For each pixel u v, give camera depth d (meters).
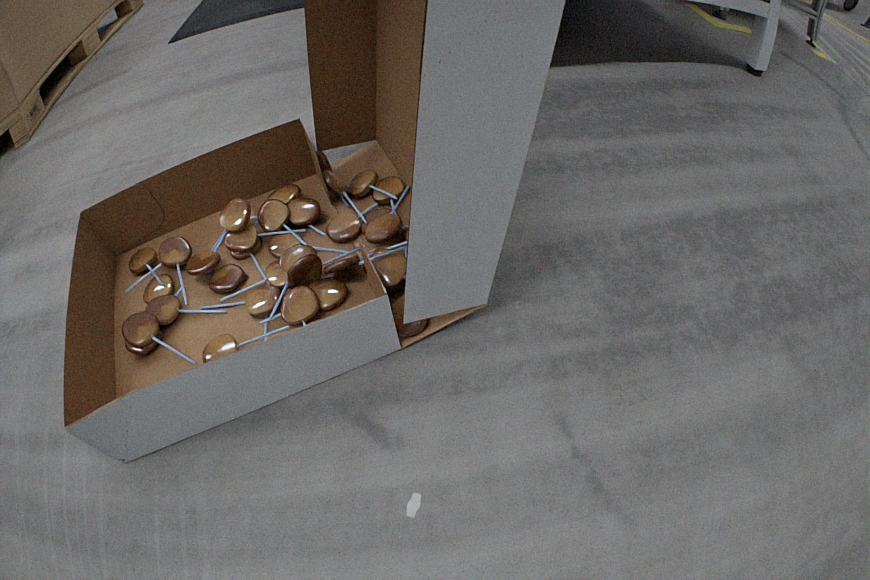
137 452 0.437
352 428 0.459
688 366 0.473
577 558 0.372
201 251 0.618
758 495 0.381
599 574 0.362
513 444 0.440
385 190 0.614
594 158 0.685
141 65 1.101
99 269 0.559
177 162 0.760
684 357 0.479
